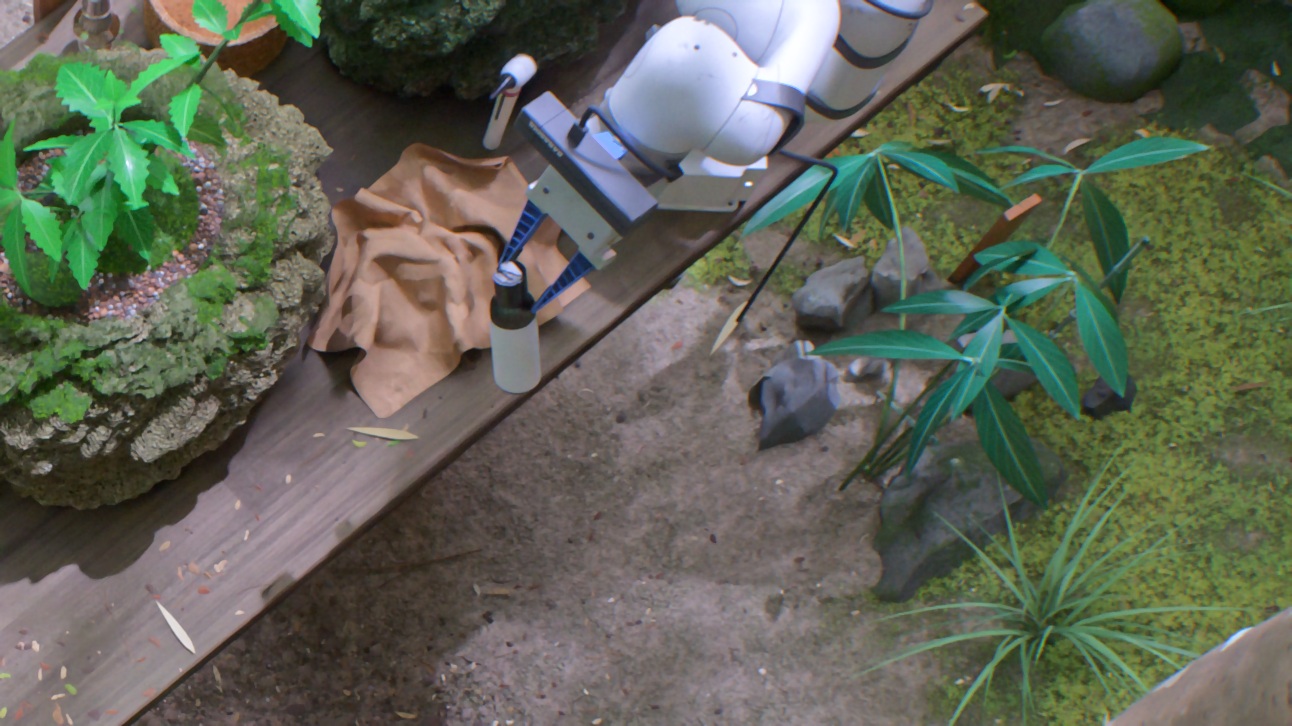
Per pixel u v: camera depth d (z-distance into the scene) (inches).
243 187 88.53
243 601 93.32
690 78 73.57
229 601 93.33
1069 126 126.58
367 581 121.53
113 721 92.06
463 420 95.27
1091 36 124.30
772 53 75.43
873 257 125.56
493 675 117.09
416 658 119.48
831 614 112.62
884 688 109.00
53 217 83.28
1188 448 111.50
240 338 87.38
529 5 91.86
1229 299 116.12
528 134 75.75
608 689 114.24
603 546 119.74
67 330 86.00
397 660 119.88
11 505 94.62
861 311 122.66
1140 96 126.16
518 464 123.15
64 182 81.58
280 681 120.29
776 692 110.86
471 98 97.35
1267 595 105.37
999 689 107.04
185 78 89.36
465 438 95.05
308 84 99.58
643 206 74.37
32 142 88.35
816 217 126.86
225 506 94.43
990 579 110.56
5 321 86.41
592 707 113.96
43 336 86.02
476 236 95.60
